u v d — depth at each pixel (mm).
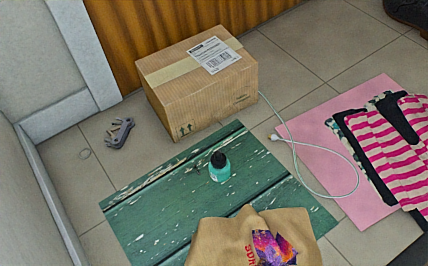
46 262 538
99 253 798
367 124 886
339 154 879
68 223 810
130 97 1065
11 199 550
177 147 945
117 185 895
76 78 950
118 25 910
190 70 903
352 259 742
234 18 1117
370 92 988
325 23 1179
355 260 740
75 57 888
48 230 659
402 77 1015
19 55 829
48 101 945
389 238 760
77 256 706
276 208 819
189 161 913
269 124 961
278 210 781
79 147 974
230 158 907
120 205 859
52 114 962
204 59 921
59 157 961
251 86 949
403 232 764
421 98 913
